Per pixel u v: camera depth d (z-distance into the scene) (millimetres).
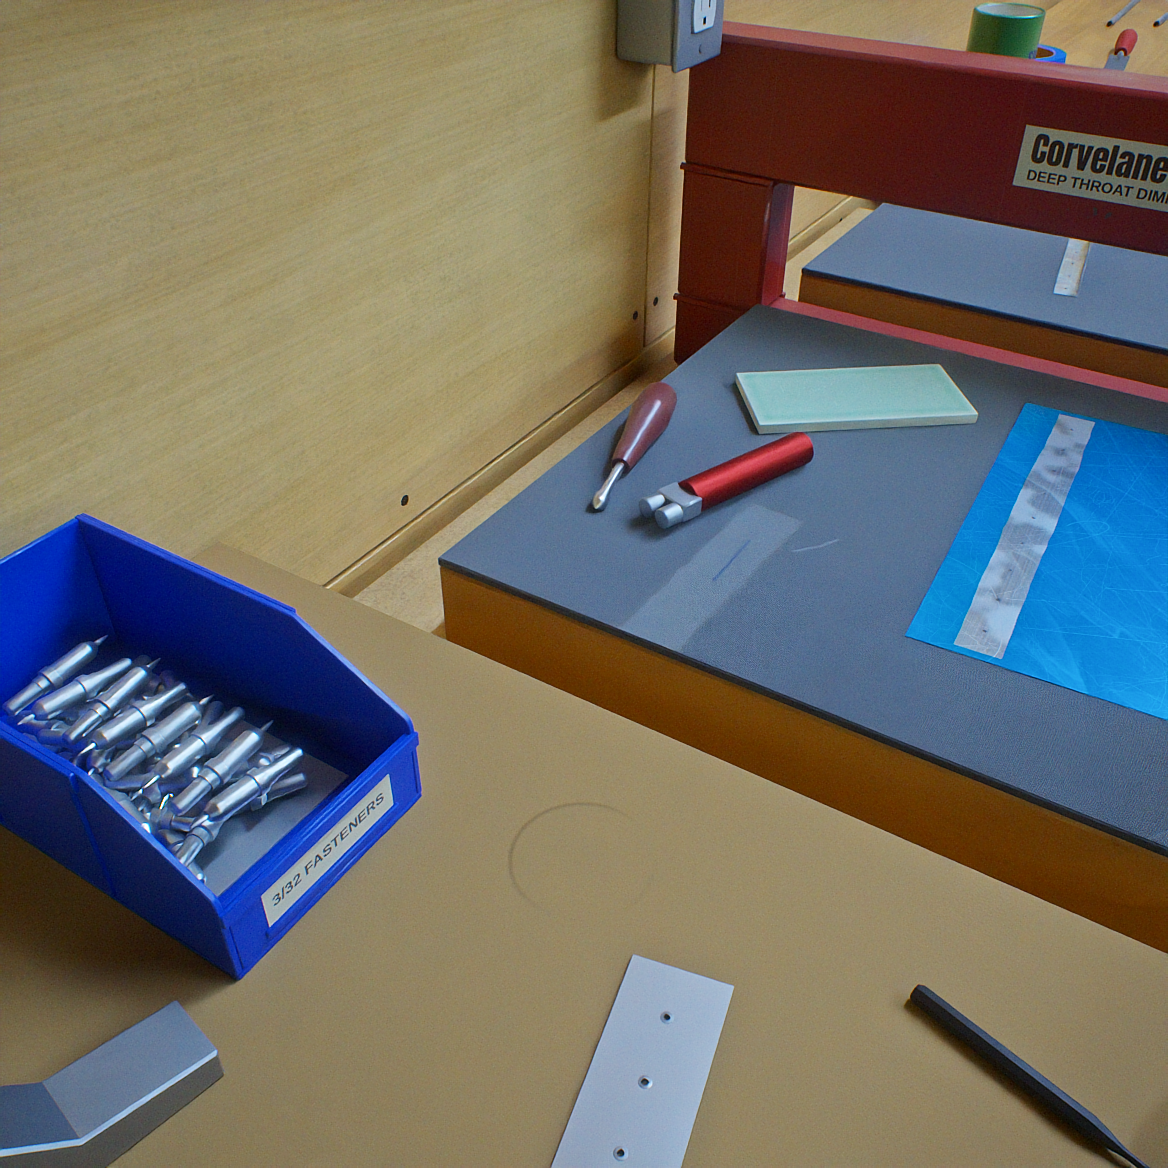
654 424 718
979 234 1041
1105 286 945
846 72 801
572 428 950
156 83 509
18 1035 386
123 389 548
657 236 968
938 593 607
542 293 842
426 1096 369
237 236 577
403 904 429
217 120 544
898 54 788
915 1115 365
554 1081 373
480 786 477
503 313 807
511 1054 381
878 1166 352
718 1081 374
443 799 471
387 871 442
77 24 469
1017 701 540
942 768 514
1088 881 501
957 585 612
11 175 466
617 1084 371
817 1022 391
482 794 474
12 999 396
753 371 817
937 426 753
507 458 876
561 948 414
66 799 399
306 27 571
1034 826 501
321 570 726
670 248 996
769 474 684
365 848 447
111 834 392
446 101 680
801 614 593
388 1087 371
